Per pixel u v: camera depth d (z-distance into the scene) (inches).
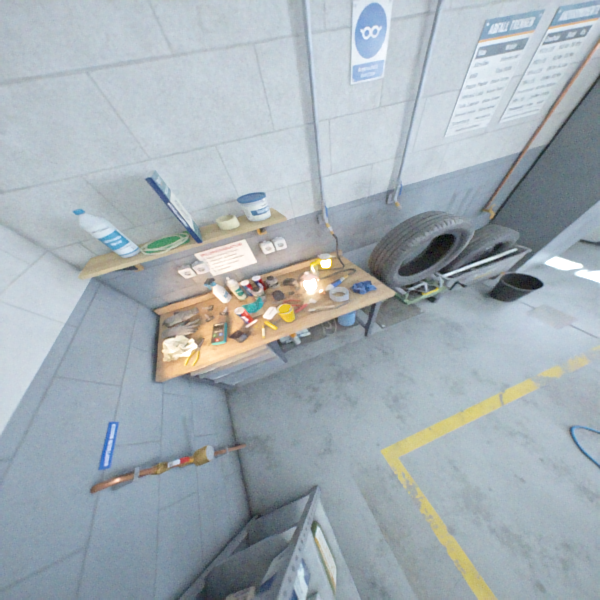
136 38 21.27
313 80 27.58
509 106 42.10
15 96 21.45
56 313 29.11
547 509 37.85
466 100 38.06
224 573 27.30
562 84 42.55
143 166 29.44
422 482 42.99
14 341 23.02
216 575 27.28
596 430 44.24
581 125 48.68
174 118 26.76
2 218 28.52
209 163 31.91
